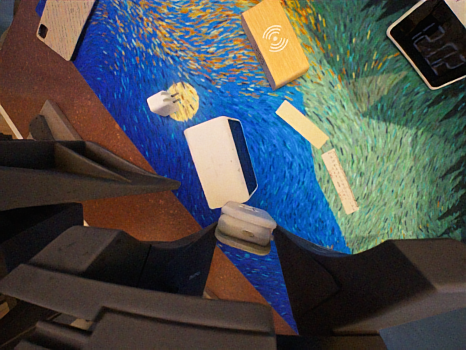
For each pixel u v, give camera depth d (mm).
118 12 252
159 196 328
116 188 68
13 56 302
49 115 303
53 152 66
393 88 224
